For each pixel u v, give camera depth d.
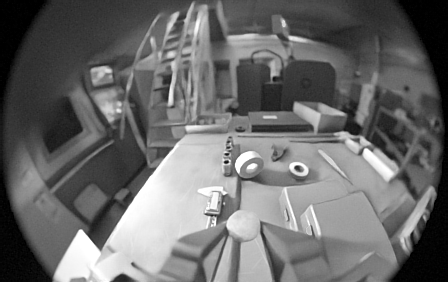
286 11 3.328
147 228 0.160
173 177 0.295
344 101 3.972
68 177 0.434
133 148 1.355
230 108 1.643
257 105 1.062
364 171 0.183
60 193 0.312
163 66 1.521
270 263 0.050
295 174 0.243
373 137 0.913
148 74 1.428
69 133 0.776
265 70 1.010
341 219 0.075
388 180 0.106
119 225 0.150
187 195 0.240
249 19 4.967
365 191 0.135
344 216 0.076
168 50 1.527
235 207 0.205
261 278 0.082
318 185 0.168
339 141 0.345
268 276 0.083
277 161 0.315
